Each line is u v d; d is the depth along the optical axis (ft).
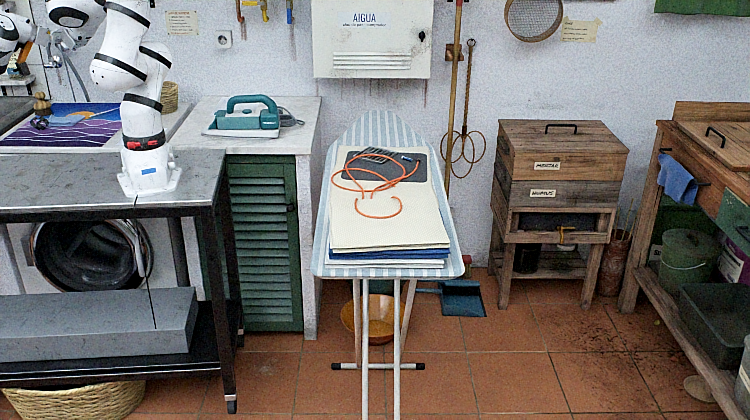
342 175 6.229
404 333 6.670
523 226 8.508
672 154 7.548
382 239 4.723
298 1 8.193
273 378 7.805
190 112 8.504
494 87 8.757
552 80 8.719
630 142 9.159
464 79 8.699
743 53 8.570
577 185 8.151
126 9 5.321
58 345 6.605
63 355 6.671
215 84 8.688
